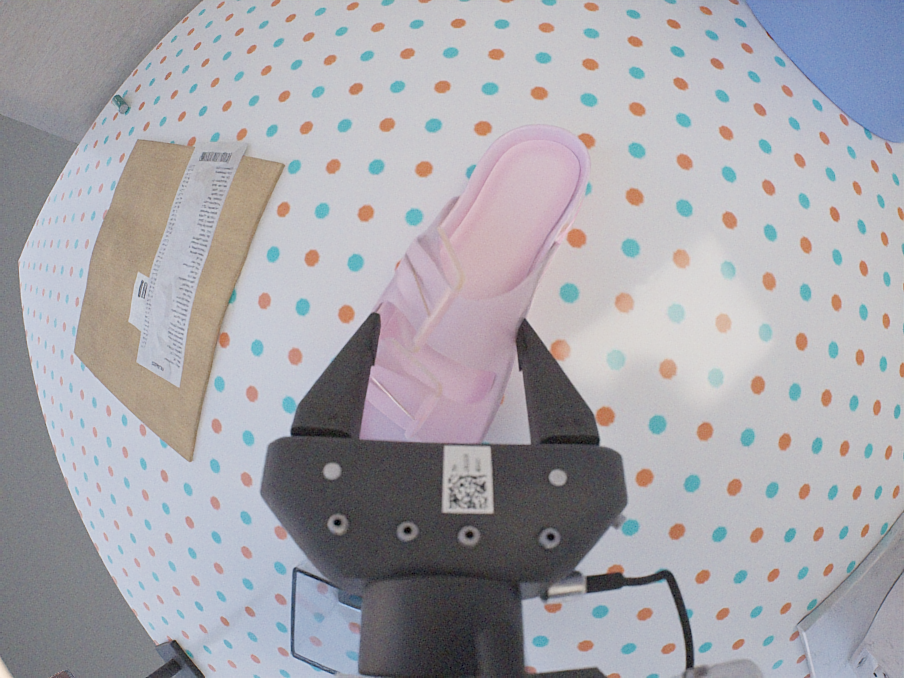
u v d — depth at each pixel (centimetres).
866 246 20.1
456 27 26.3
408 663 8.1
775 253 22.0
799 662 19.5
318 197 28.0
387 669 8.1
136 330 31.1
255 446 28.7
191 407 29.4
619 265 24.2
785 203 21.8
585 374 24.5
